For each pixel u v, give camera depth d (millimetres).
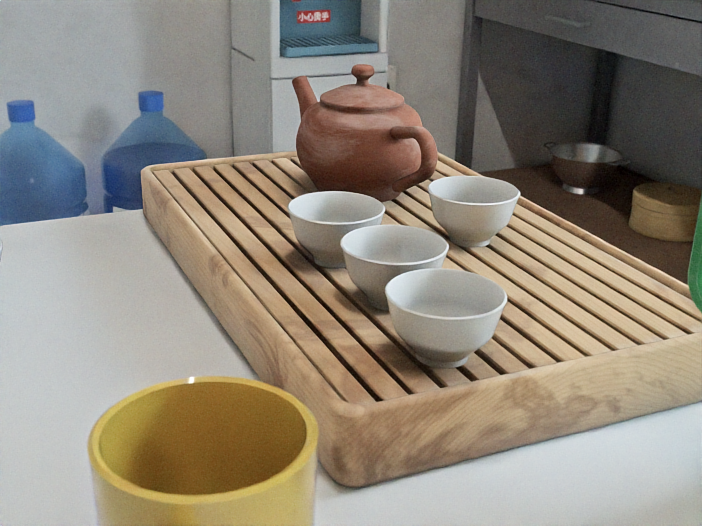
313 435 329
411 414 447
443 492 454
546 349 505
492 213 613
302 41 2313
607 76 2985
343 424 438
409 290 503
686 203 2376
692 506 448
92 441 323
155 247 736
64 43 2369
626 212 2600
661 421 518
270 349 515
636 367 500
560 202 2667
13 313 623
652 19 2052
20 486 451
